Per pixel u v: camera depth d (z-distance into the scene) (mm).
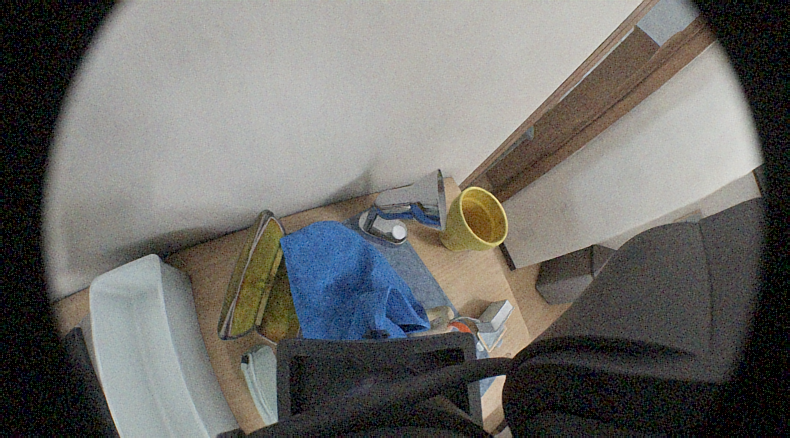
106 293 74
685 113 293
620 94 522
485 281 351
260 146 142
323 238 231
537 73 189
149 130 61
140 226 106
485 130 296
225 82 78
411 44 117
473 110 232
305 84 114
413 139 247
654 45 360
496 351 300
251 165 154
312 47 91
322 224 239
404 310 193
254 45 70
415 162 308
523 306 1511
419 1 84
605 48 146
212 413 100
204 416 87
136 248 119
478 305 325
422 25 103
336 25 84
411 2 84
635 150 587
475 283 341
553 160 993
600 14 92
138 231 108
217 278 194
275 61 87
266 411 113
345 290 231
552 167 1013
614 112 586
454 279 329
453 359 91
